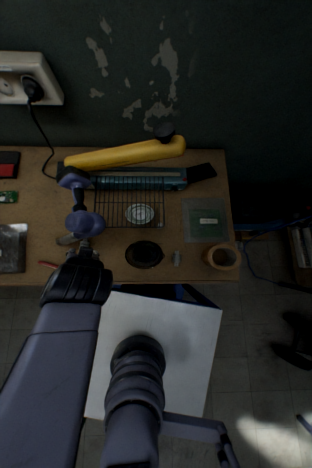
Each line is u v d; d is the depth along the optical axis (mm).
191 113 411
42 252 461
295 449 1074
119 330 566
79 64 303
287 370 1169
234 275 464
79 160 372
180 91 355
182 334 570
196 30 258
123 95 363
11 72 285
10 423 70
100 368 540
